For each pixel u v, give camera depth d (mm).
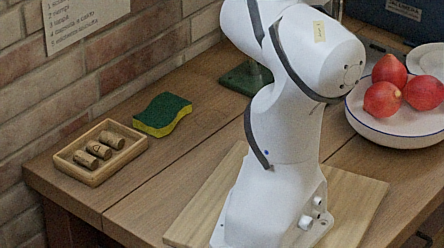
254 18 1329
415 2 1974
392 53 1963
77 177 1625
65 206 1629
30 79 1611
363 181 1608
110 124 1736
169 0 1842
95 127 1713
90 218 1590
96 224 1586
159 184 1624
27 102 1628
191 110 1797
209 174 1647
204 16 1953
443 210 1782
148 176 1641
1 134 1604
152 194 1601
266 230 1416
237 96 1848
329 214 1523
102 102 1799
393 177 1641
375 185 1599
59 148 1706
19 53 1564
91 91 1755
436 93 1738
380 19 2058
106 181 1629
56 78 1664
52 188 1629
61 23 1613
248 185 1448
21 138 1649
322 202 1508
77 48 1682
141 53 1834
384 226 1535
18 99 1607
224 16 1381
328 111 1807
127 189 1612
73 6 1620
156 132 1726
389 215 1558
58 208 1692
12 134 1627
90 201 1585
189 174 1647
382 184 1601
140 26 1797
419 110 1793
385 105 1710
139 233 1520
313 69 1260
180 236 1493
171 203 1582
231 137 1737
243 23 1344
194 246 1474
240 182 1465
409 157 1689
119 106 1817
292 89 1310
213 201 1564
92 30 1685
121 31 1758
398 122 1764
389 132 1735
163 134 1733
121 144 1690
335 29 1273
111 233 1567
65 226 1706
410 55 1903
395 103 1712
